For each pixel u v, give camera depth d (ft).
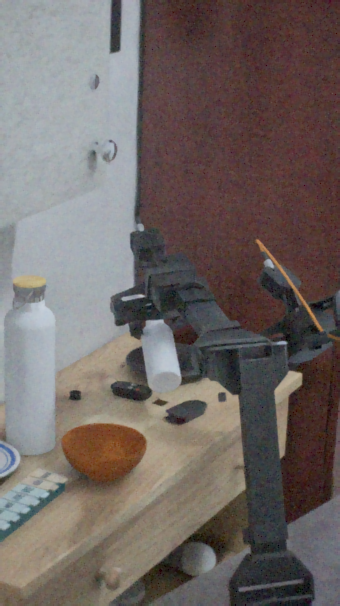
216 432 6.967
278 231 7.659
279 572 5.494
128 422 7.050
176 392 7.419
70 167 6.500
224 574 6.521
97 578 6.177
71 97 6.386
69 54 6.298
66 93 6.343
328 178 7.412
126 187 7.974
